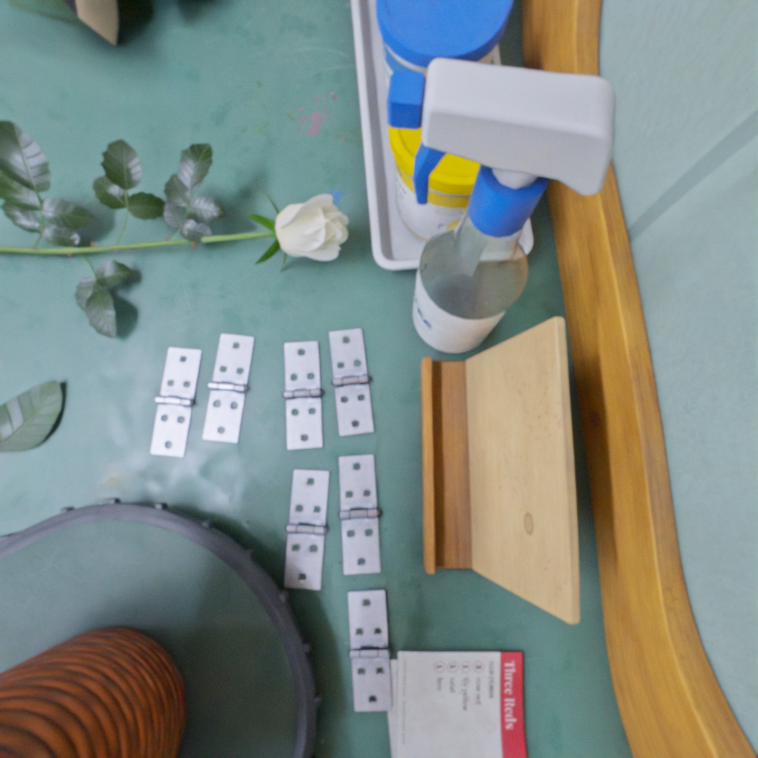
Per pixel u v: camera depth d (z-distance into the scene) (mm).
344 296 393
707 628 259
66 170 419
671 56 266
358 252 400
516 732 330
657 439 280
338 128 422
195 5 445
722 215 223
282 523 362
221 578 325
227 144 421
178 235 406
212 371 384
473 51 310
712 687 257
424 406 347
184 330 390
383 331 388
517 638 345
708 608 255
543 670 340
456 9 316
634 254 304
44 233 389
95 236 407
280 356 385
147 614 321
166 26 442
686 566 268
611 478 323
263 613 320
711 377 237
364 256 399
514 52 435
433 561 327
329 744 333
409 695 335
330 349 385
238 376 381
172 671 303
